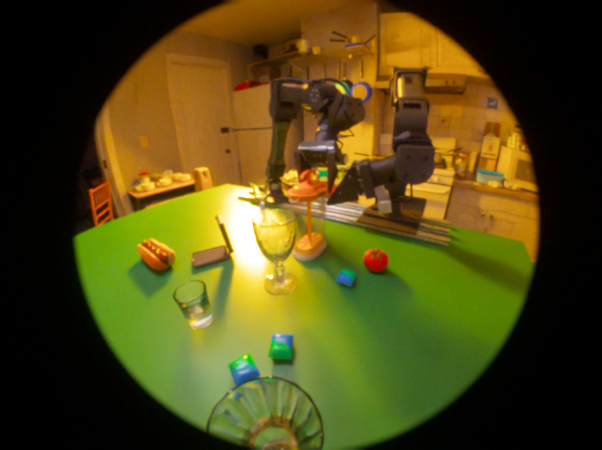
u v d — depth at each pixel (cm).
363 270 47.8
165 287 43.2
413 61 157.4
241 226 71.4
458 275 44.2
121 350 27.8
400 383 24.8
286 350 28.4
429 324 33.2
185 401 22.5
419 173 31.8
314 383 25.7
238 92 234.1
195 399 23.0
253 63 265.4
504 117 153.8
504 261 47.3
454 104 176.5
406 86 41.9
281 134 76.4
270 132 230.4
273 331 33.6
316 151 48.2
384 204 40.7
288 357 28.1
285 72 272.7
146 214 85.0
